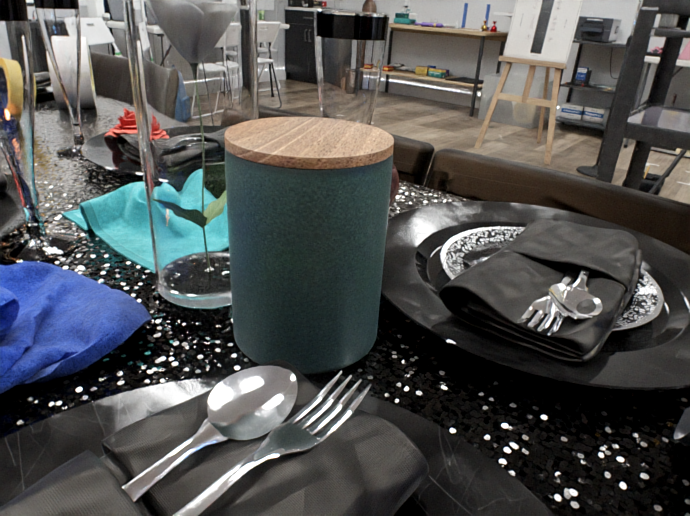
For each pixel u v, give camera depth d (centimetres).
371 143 31.0
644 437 30.5
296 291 31.2
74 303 38.0
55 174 68.0
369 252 32.1
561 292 37.6
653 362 34.6
